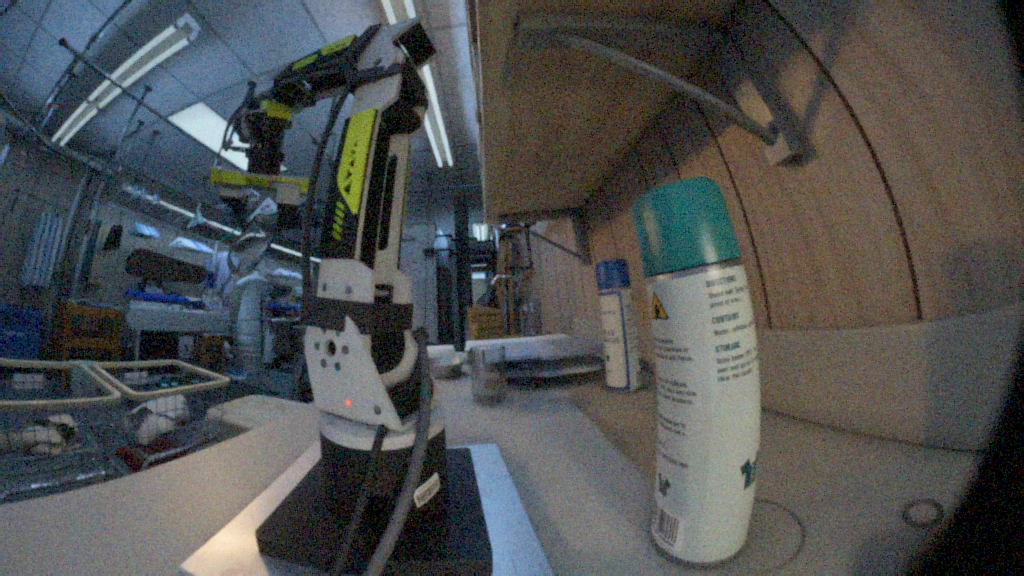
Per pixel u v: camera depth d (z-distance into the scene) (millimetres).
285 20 1145
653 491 128
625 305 404
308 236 191
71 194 1549
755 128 180
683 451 90
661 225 134
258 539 78
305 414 337
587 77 341
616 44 253
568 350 490
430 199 3632
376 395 142
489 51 308
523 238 2211
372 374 148
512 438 276
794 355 142
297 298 5800
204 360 2369
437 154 1980
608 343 405
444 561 82
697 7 206
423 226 2848
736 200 257
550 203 826
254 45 1247
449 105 1922
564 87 364
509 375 490
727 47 206
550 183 685
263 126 353
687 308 112
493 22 268
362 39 264
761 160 210
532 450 241
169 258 2497
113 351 1415
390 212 259
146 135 1757
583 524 117
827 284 126
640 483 143
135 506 71
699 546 55
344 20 1208
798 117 151
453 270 4019
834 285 118
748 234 239
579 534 108
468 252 3128
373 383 146
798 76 139
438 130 1785
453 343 2988
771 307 195
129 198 1235
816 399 102
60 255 1363
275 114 353
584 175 642
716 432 80
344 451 124
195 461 156
